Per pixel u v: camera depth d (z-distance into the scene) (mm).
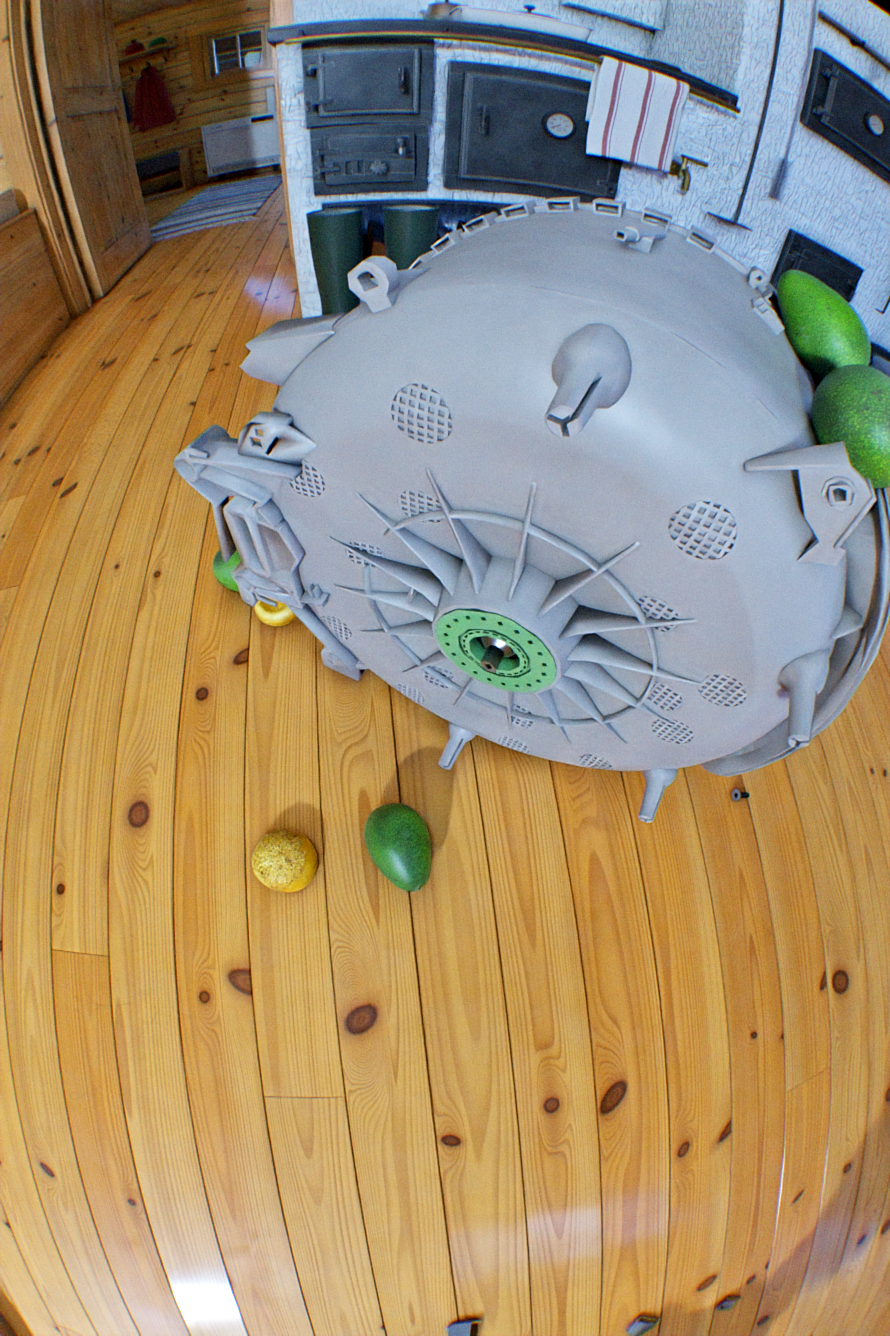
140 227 1550
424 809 604
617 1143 419
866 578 226
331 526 367
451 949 533
